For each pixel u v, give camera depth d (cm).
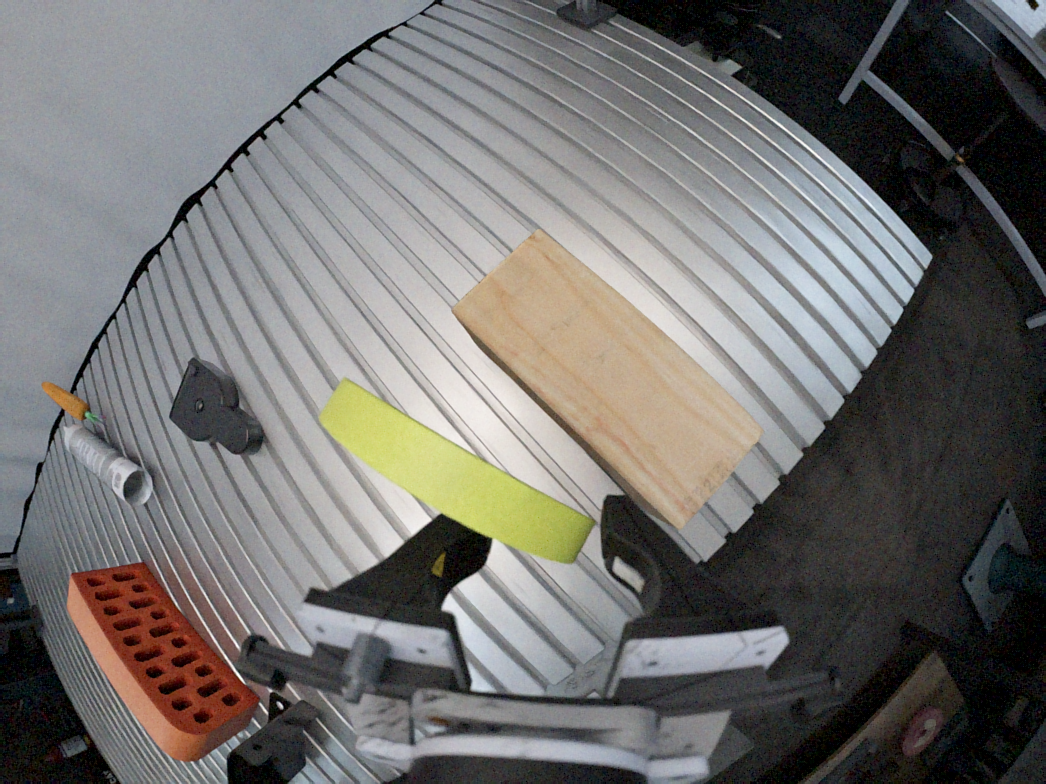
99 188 32.1
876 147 111.0
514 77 42.1
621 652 9.0
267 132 45.8
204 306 41.9
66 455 43.4
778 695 7.9
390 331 37.6
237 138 45.1
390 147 42.8
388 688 8.6
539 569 33.7
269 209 42.7
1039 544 76.2
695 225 35.6
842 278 33.0
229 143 44.7
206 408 36.2
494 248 37.6
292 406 37.8
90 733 34.9
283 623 34.4
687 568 11.6
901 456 95.0
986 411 90.8
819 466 99.0
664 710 8.2
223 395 36.4
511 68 41.7
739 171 36.4
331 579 34.5
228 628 35.4
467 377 37.2
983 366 93.2
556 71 40.8
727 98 37.7
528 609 32.1
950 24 117.0
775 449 31.6
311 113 45.6
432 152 40.6
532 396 30.9
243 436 35.5
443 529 13.6
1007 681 38.0
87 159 28.5
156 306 44.0
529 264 27.4
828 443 99.6
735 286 34.3
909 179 93.9
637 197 36.8
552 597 32.1
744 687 8.0
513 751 5.9
